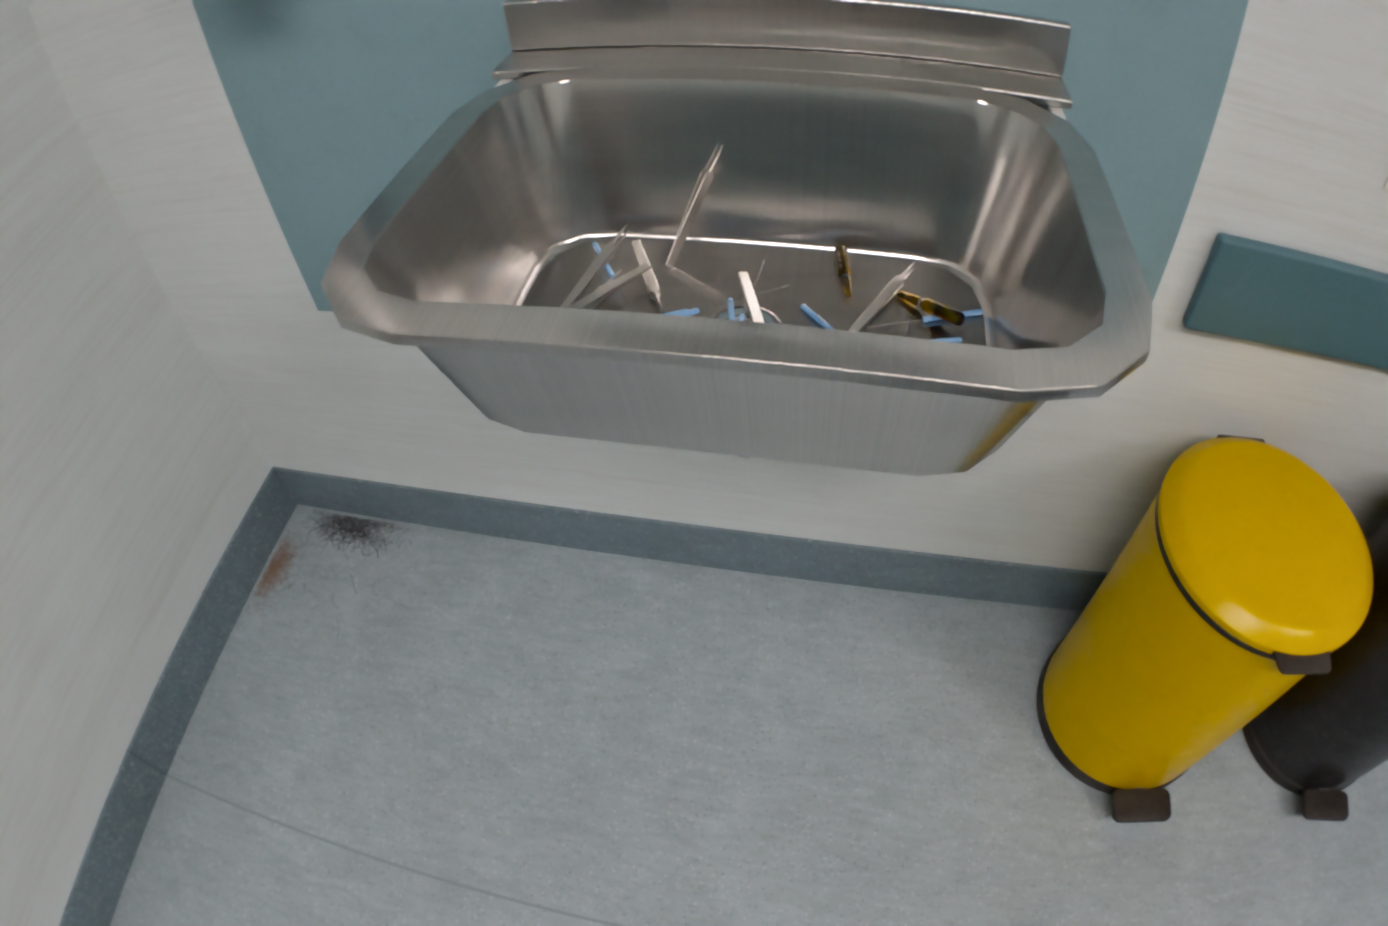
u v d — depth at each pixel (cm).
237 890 97.5
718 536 122.1
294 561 135.9
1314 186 57.0
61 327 84.4
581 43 64.1
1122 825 96.0
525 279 64.1
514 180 61.8
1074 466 94.7
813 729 111.0
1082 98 58.9
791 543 119.6
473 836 103.6
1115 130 60.2
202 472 117.5
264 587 132.6
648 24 61.7
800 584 126.5
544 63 62.9
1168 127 58.3
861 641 119.3
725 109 59.0
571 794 107.2
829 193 61.7
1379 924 76.5
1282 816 91.7
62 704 88.1
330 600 130.2
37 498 83.5
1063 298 44.6
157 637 108.7
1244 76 52.0
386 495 133.8
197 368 113.3
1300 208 59.3
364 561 135.0
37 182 75.1
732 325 38.6
